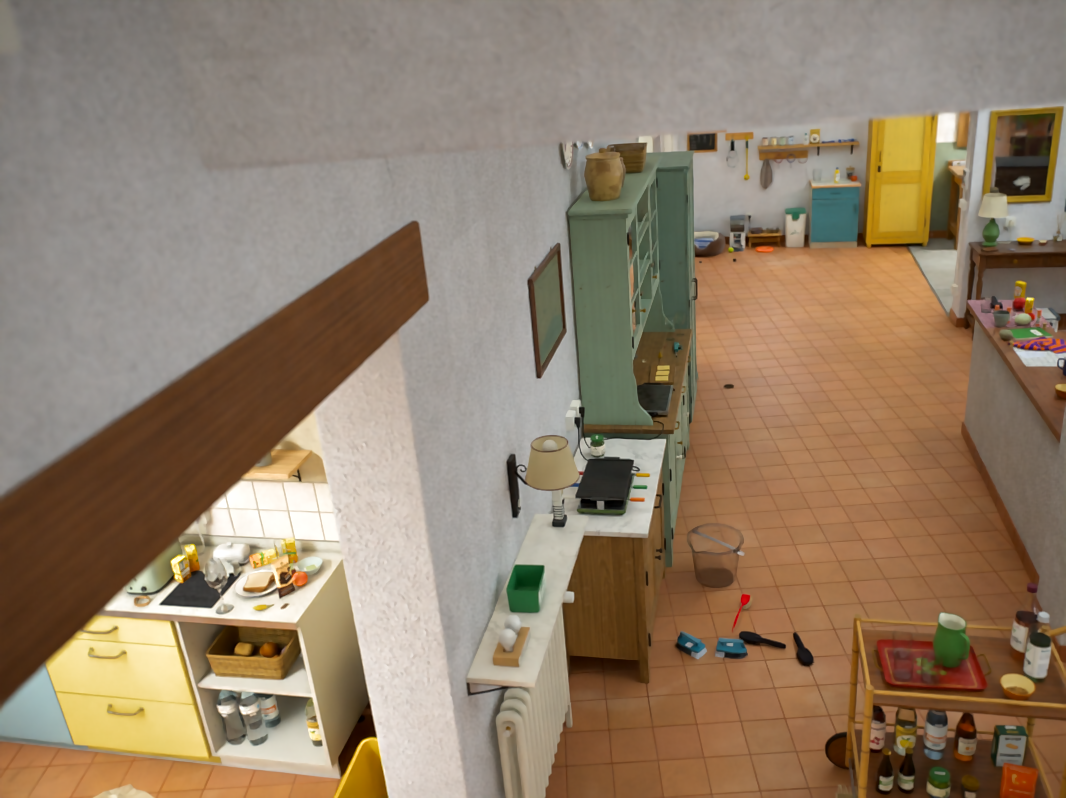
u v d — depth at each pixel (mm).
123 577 1348
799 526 5590
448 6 1458
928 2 1439
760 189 11713
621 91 1502
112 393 1348
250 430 1687
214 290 1602
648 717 4201
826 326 8830
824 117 1512
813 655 4502
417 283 2524
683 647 4593
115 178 1351
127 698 3997
